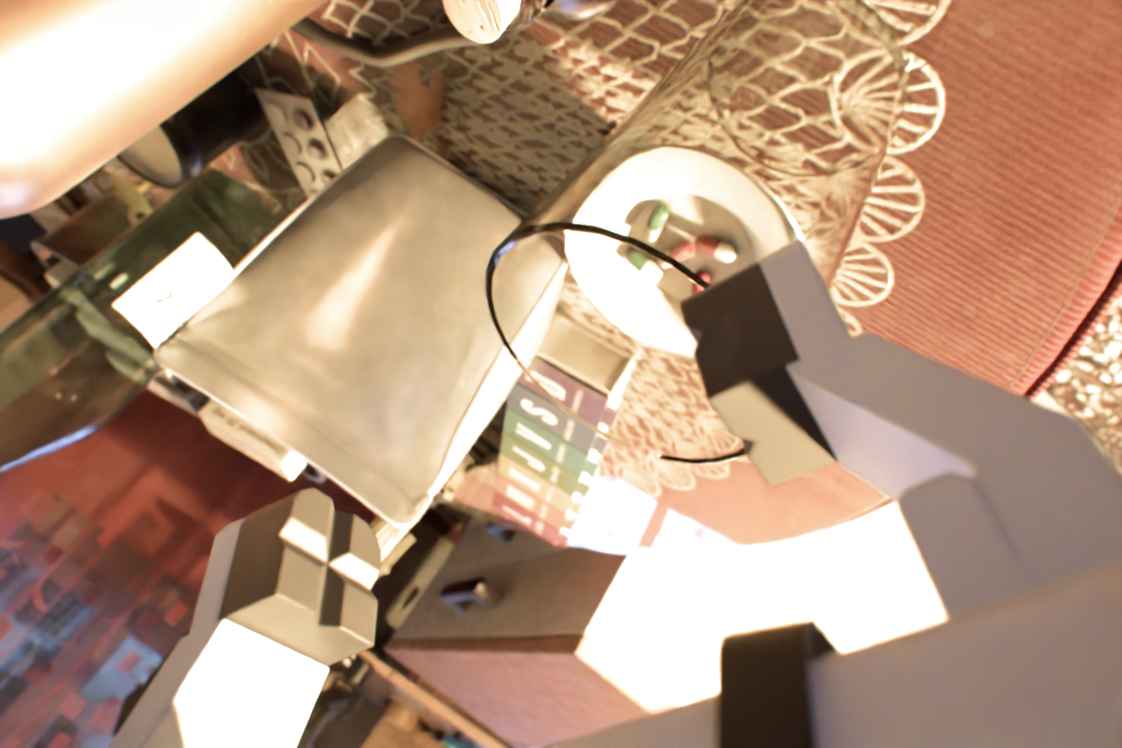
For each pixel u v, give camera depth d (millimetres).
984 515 54
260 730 98
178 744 90
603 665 760
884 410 63
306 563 99
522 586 1013
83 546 2740
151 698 92
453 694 1364
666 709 52
